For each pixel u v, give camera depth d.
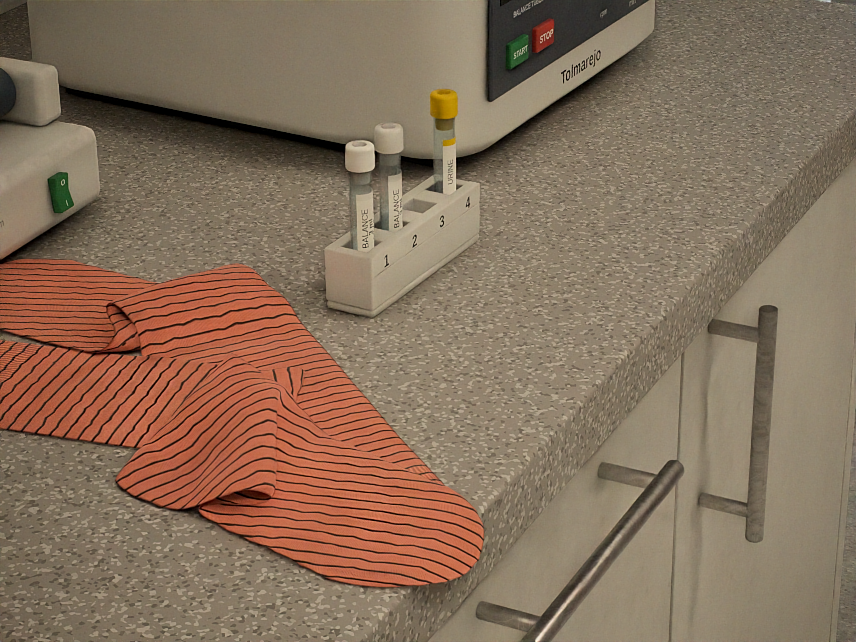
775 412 1.570
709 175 1.351
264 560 0.959
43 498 1.010
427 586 0.955
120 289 1.208
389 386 1.105
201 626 0.913
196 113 1.425
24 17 1.652
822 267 1.611
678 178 1.348
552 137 1.413
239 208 1.314
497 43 1.318
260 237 1.275
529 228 1.282
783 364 1.565
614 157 1.380
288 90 1.365
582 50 1.429
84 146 1.278
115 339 1.130
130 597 0.934
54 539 0.977
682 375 1.360
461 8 1.297
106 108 1.472
